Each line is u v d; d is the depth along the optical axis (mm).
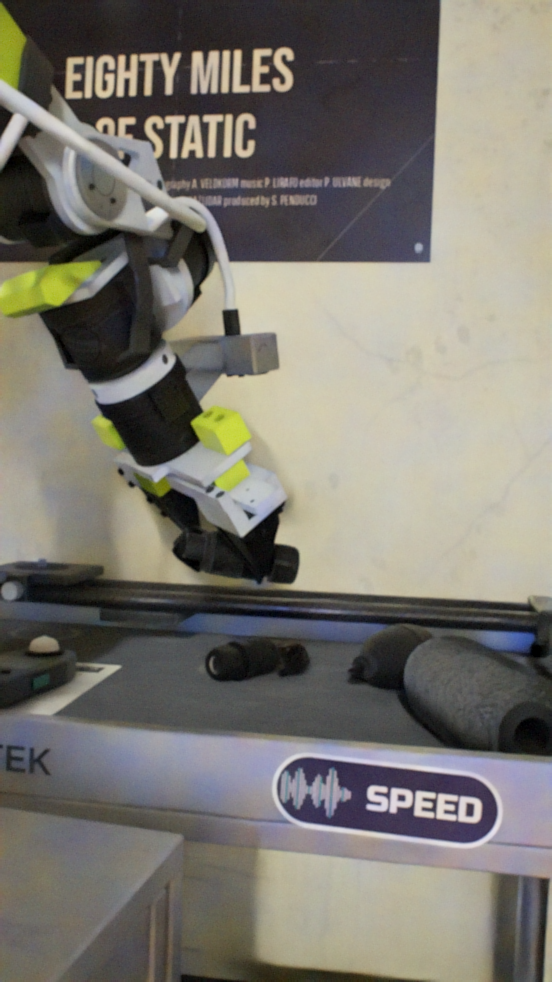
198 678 786
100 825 447
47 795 501
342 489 1034
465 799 460
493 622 813
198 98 1054
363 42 1019
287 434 1044
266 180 1042
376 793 468
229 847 1065
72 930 343
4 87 353
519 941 926
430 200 1010
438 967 1024
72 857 409
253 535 569
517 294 996
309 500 1041
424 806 464
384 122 1017
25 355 1100
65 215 483
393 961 1033
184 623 1011
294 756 475
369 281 1025
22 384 1101
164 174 1063
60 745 499
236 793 481
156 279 576
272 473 559
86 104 1079
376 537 1028
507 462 1001
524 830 455
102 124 1075
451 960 1021
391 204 1018
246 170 1045
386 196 1019
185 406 566
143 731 490
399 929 1031
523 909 922
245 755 480
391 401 1023
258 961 1061
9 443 1106
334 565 1037
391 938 1033
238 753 481
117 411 565
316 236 1033
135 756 491
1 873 389
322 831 474
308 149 1033
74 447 1091
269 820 479
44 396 1097
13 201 489
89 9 1076
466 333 1007
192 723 646
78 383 1089
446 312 1010
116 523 1083
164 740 488
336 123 1027
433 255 1012
